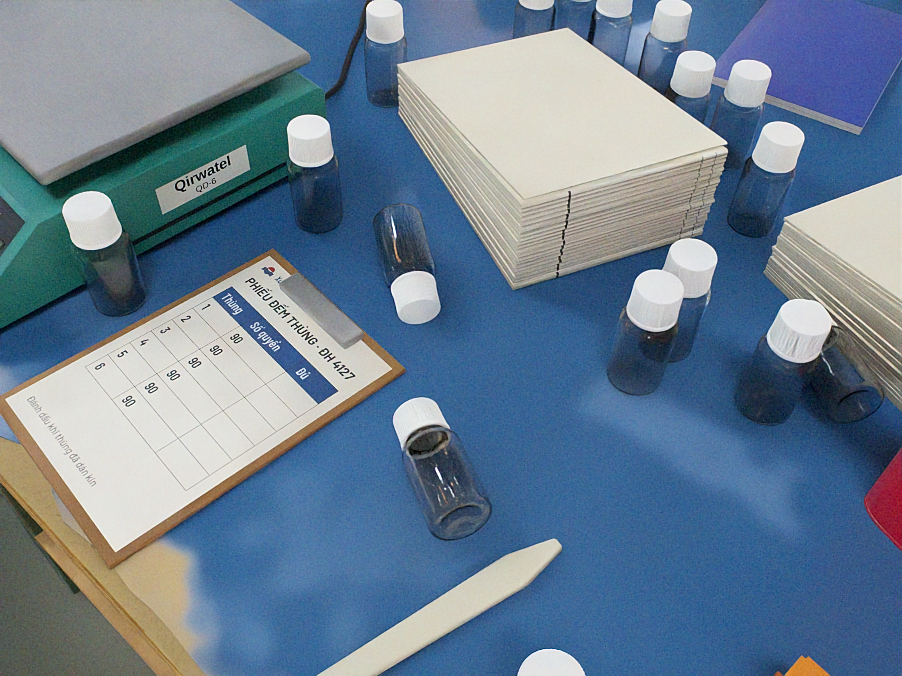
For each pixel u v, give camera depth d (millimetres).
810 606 511
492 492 554
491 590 505
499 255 673
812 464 575
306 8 928
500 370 618
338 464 564
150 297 653
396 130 795
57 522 532
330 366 610
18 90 641
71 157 593
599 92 720
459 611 496
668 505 552
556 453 574
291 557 521
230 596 504
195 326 630
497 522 540
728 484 563
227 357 613
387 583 512
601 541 534
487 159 646
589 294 669
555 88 728
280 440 569
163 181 647
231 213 716
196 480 548
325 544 527
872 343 610
